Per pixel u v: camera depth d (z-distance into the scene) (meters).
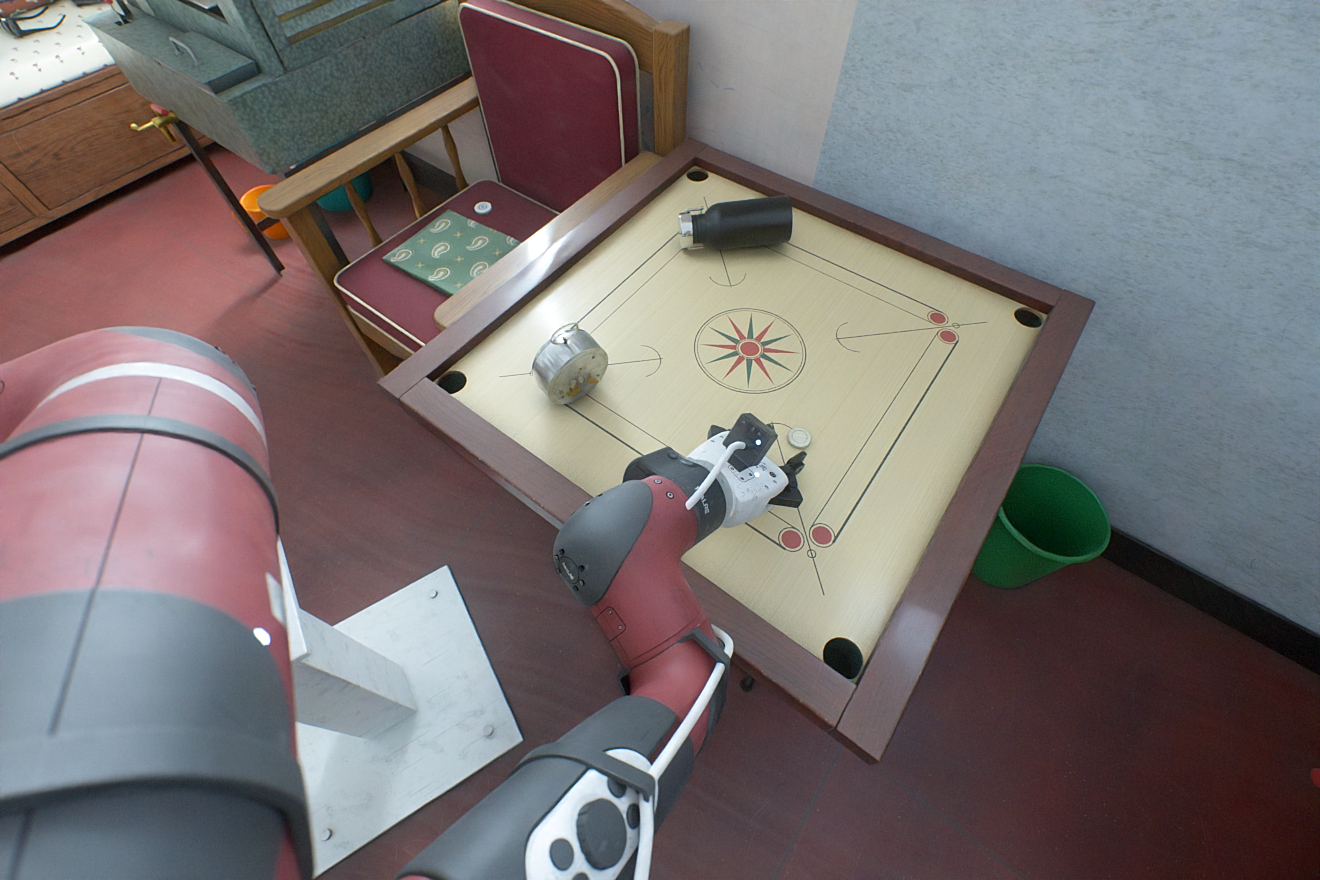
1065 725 1.125
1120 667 1.182
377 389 1.599
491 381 0.837
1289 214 0.745
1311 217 0.734
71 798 0.109
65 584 0.152
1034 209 0.925
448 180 1.890
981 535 0.677
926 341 0.869
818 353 0.859
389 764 1.091
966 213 0.994
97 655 0.134
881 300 0.918
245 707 0.145
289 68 1.111
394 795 1.063
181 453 0.230
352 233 1.970
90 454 0.209
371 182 2.075
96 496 0.187
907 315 0.899
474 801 1.067
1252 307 0.835
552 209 1.442
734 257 0.977
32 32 1.805
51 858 0.101
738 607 0.635
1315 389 0.855
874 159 1.030
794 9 0.944
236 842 0.122
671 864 1.013
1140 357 0.977
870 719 0.572
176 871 0.111
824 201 1.028
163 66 1.138
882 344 0.867
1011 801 1.058
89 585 0.154
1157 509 1.153
